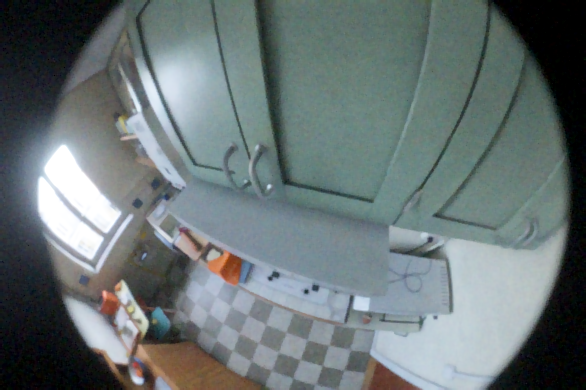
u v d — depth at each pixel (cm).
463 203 17.5
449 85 8.3
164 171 75.9
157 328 71.3
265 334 116.7
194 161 34.8
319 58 11.9
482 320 22.5
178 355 57.6
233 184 26.4
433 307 46.4
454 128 11.3
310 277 22.3
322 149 20.7
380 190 21.6
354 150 19.1
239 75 14.5
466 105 8.8
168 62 13.9
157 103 20.8
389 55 9.5
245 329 118.7
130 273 95.5
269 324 124.9
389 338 84.7
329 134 18.6
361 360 91.9
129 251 99.1
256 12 8.4
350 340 109.6
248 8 7.9
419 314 46.4
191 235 106.6
